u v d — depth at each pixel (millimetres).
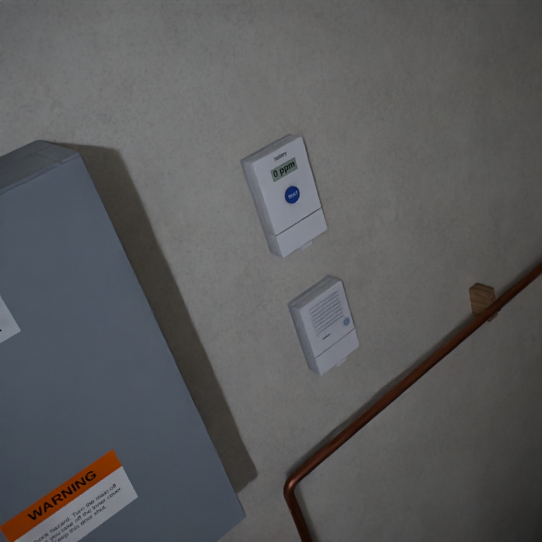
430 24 918
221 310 826
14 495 587
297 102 815
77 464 617
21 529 599
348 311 922
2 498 581
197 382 833
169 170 734
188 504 712
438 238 1048
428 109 959
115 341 608
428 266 1051
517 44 1043
